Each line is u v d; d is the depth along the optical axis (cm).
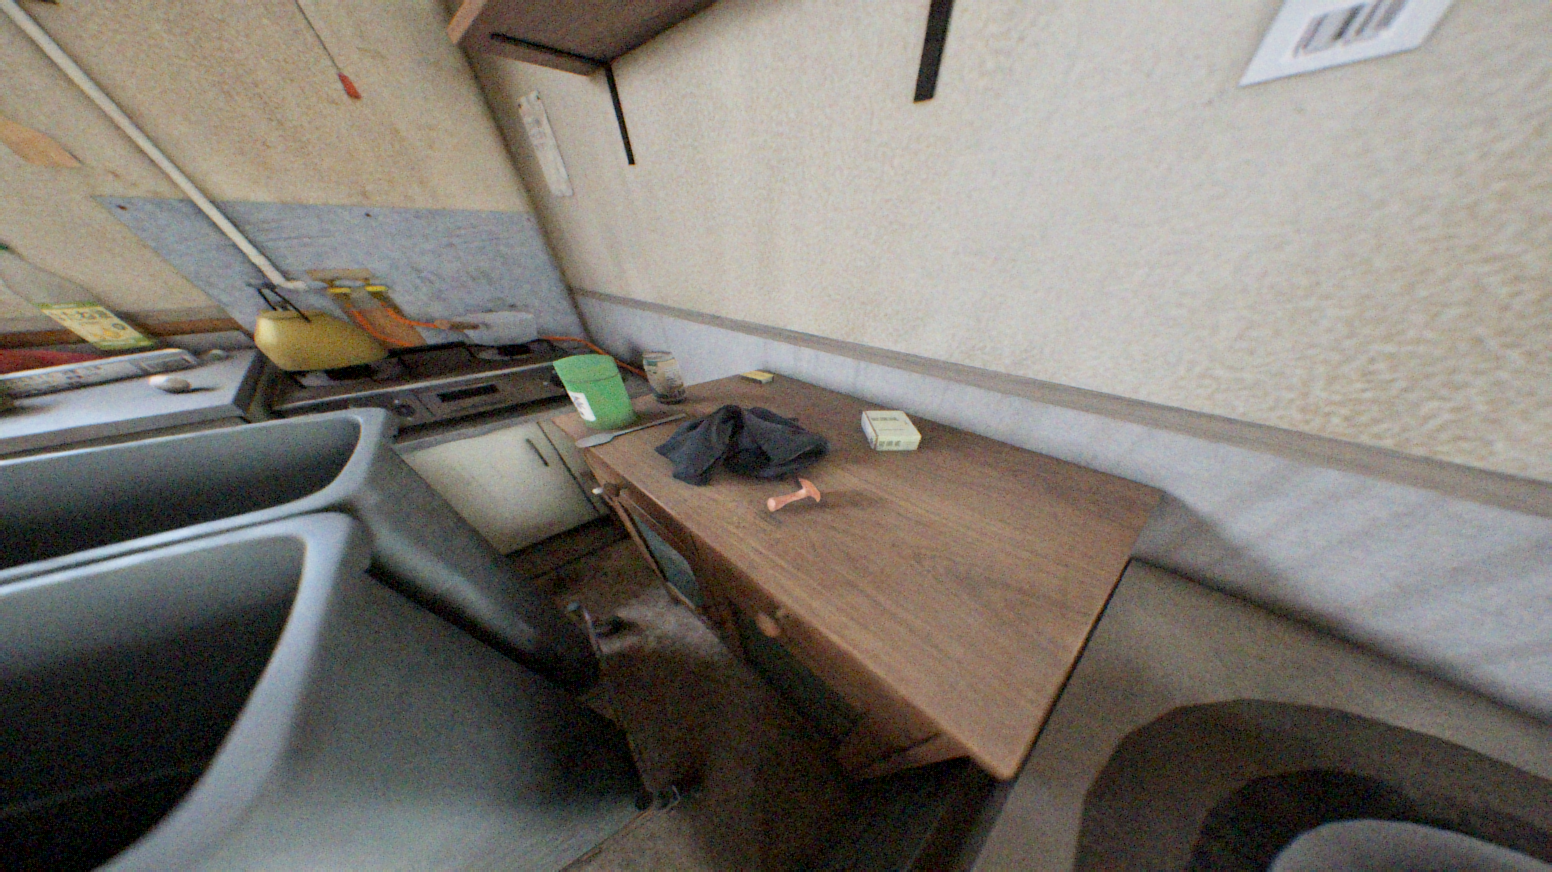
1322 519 35.4
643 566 121.3
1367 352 28.5
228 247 84.0
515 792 31.5
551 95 76.8
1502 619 31.5
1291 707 33.8
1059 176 34.2
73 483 36.3
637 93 61.6
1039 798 28.1
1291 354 31.0
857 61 39.5
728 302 76.3
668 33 52.0
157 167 74.2
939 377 53.7
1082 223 35.0
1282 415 33.3
